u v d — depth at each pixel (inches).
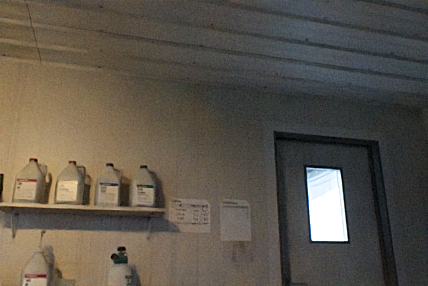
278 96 124.23
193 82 117.44
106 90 109.60
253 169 114.44
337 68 110.37
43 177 93.19
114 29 92.96
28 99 103.14
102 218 99.28
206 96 117.41
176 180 107.32
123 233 99.56
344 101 130.60
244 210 109.89
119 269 87.19
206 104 116.62
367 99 131.22
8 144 98.52
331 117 127.28
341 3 84.69
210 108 116.58
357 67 110.90
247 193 111.72
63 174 93.04
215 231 106.02
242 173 113.14
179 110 113.72
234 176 112.20
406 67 111.08
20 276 90.71
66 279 93.05
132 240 99.63
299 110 124.78
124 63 107.98
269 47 100.87
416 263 119.66
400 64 109.36
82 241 96.44
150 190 97.07
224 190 110.15
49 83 105.89
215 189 109.53
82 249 95.91
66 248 95.03
